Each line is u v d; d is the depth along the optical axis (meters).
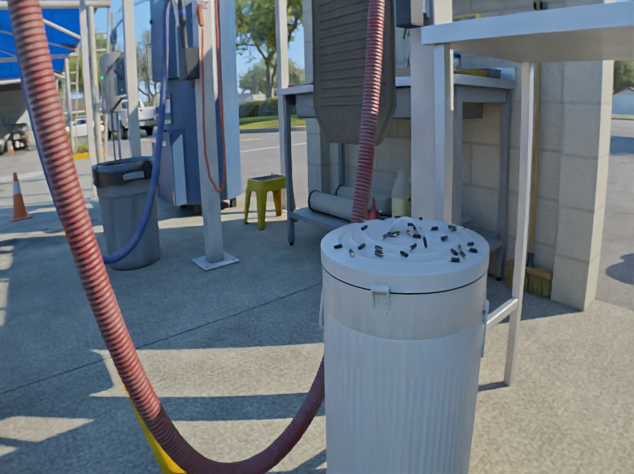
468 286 0.670
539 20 0.711
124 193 2.620
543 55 1.040
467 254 0.699
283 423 1.346
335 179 3.489
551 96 1.959
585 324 1.761
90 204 5.066
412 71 1.248
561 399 1.317
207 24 2.528
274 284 2.449
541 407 1.296
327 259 0.746
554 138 1.981
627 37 0.683
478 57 2.272
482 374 1.512
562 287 1.955
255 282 2.488
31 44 0.486
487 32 0.805
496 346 1.681
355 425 0.741
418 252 0.703
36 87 0.500
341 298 0.721
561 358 1.541
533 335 1.728
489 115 2.276
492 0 2.135
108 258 2.291
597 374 1.413
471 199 2.461
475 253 0.705
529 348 1.637
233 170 4.214
